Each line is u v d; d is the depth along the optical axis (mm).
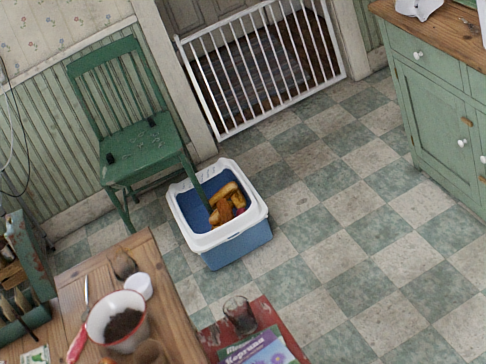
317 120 3514
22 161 2847
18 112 2649
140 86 3066
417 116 2708
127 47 2862
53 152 2930
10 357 1468
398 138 3219
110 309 1519
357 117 3453
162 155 2714
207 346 1797
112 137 2952
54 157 2943
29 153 2855
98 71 2911
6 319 1587
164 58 3068
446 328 2219
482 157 2262
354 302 2411
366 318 2334
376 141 3238
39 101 2791
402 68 2583
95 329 1458
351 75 3761
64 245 3065
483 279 2368
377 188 2939
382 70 3805
